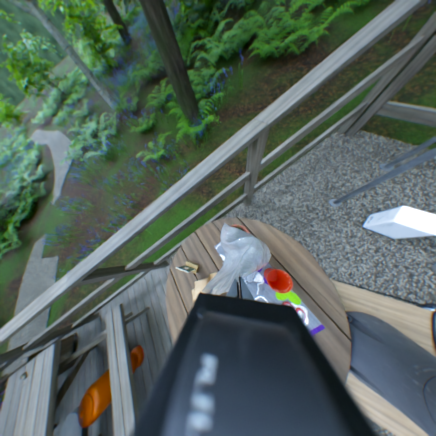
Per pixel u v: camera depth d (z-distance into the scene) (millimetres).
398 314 356
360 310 384
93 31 4778
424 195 954
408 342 284
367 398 328
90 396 897
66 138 5195
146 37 5500
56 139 5365
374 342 301
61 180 3848
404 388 234
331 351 316
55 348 896
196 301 65
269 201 1392
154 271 1641
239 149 555
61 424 1390
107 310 1707
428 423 205
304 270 393
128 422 798
